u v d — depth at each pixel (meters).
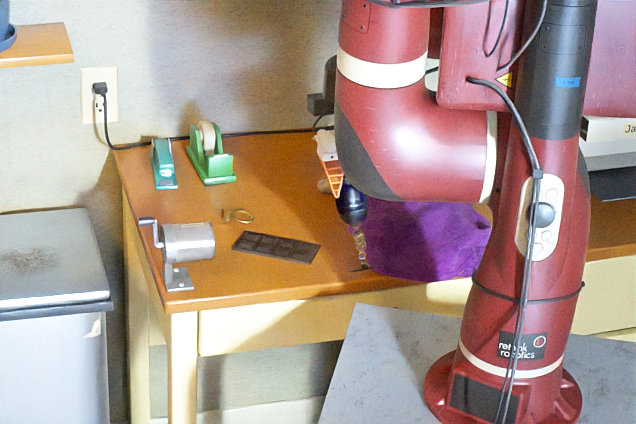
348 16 1.384
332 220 2.041
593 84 1.358
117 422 2.592
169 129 2.322
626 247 1.951
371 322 1.702
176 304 1.830
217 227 2.025
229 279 1.881
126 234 2.329
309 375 2.640
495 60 1.363
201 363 2.572
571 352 1.622
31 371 2.098
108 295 2.054
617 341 1.640
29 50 2.068
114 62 2.243
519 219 1.384
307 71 2.322
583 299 1.989
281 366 2.615
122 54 2.239
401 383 1.573
